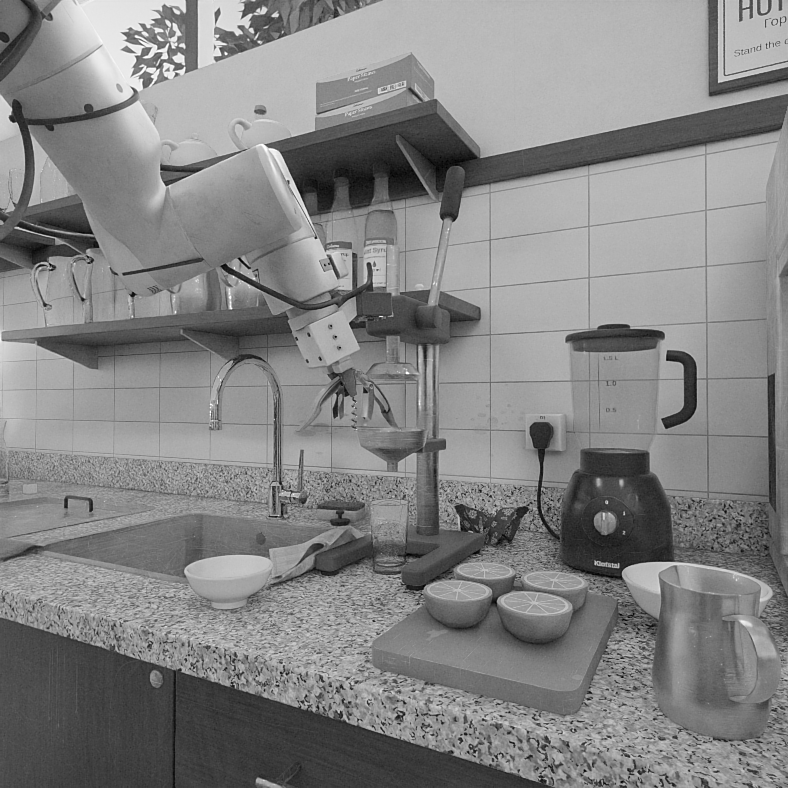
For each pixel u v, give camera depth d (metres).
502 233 1.221
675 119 1.051
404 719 0.513
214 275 1.454
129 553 1.202
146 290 0.665
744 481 1.010
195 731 0.692
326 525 1.226
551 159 1.155
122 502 1.508
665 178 1.077
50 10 0.485
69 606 0.741
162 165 0.689
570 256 1.155
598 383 0.881
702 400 1.042
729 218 1.027
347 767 0.592
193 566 0.759
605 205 1.125
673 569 0.529
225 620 0.692
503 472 1.211
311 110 1.471
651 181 1.088
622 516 0.847
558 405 1.161
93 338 1.605
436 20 1.311
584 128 1.155
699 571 0.525
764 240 1.002
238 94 1.587
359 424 1.378
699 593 0.459
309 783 0.614
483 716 0.482
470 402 1.248
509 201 1.215
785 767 0.416
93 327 1.484
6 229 0.458
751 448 1.006
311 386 1.445
